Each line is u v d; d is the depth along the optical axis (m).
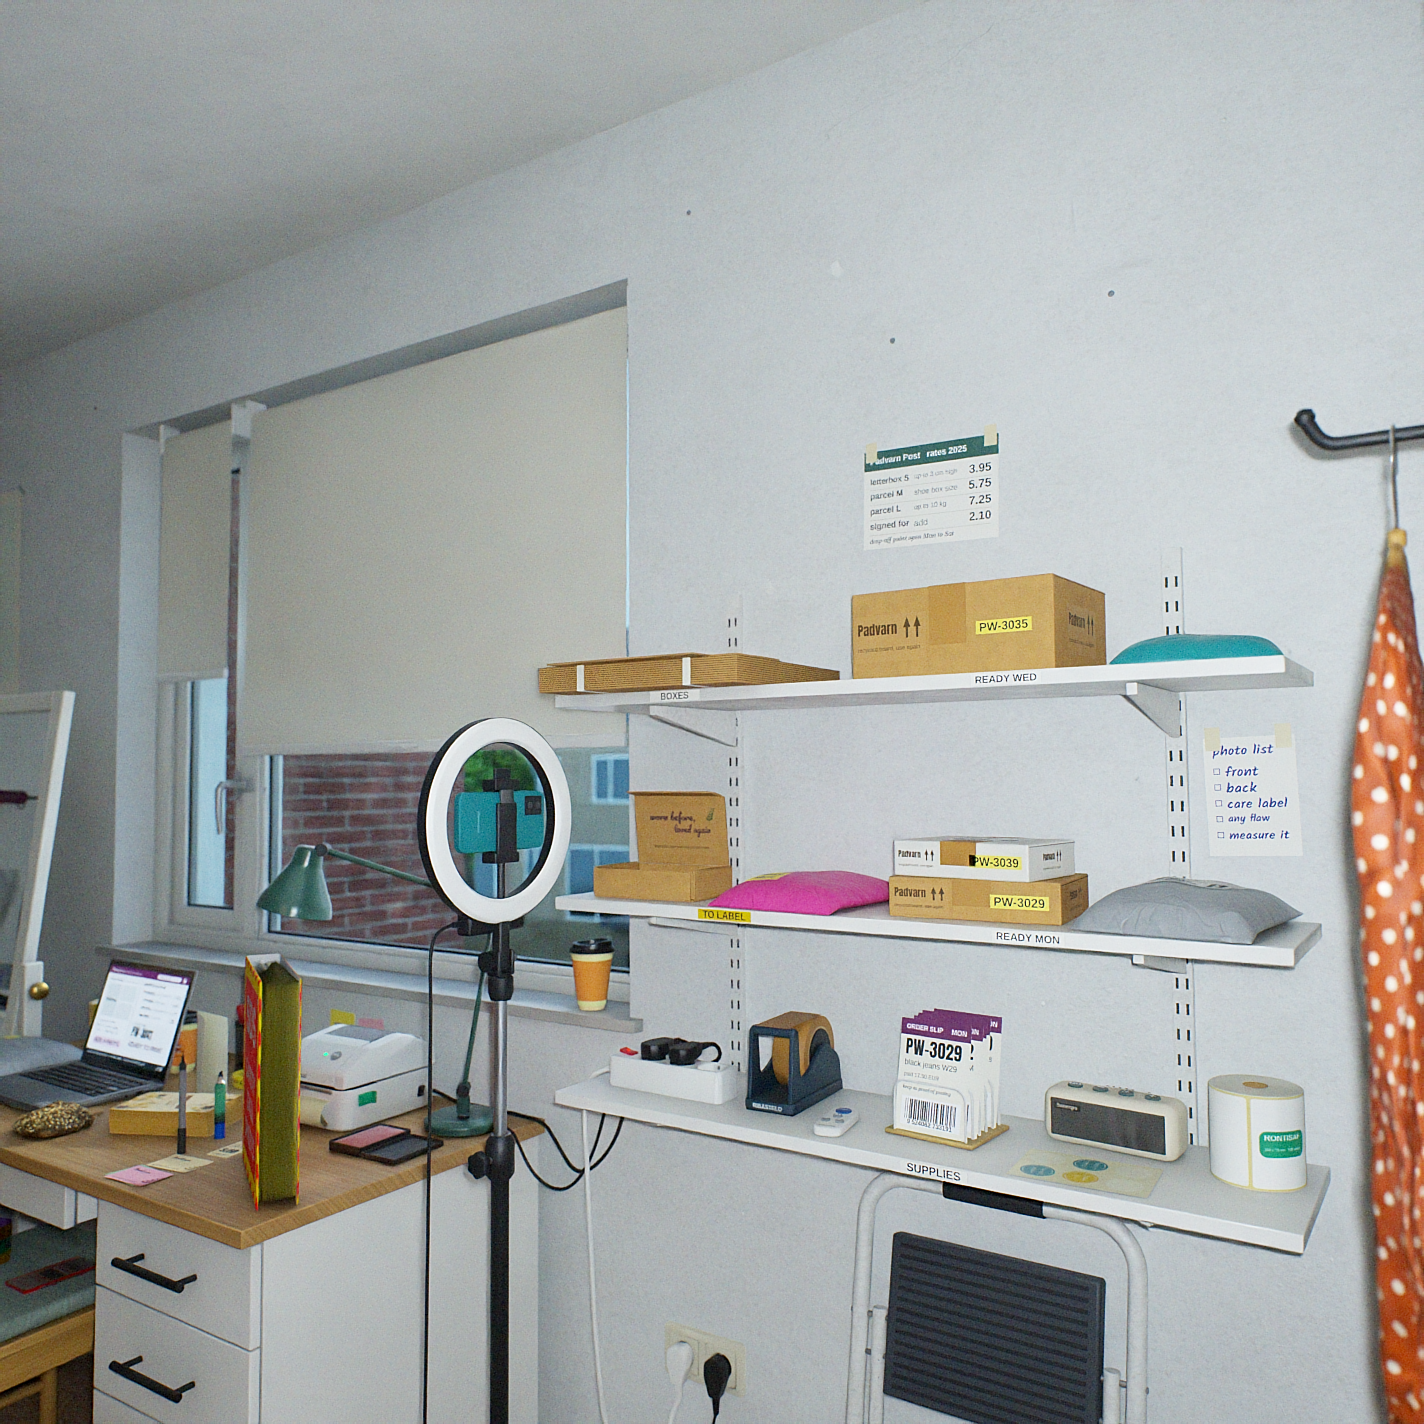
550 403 2.162
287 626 2.566
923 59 1.736
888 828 1.719
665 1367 1.891
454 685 2.267
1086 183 1.592
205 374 2.734
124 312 2.873
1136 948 1.267
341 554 2.476
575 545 2.111
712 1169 1.866
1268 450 1.452
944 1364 1.573
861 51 1.795
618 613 2.048
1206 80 1.511
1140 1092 1.445
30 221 2.403
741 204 1.908
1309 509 1.424
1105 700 1.551
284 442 2.604
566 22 1.778
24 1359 1.850
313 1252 1.613
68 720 2.713
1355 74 1.415
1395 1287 0.745
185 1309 1.611
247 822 2.742
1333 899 1.393
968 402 1.675
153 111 2.009
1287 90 1.456
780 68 1.876
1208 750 1.476
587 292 2.095
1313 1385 1.385
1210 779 1.473
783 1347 1.782
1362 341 1.399
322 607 2.502
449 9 1.746
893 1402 1.679
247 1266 1.539
